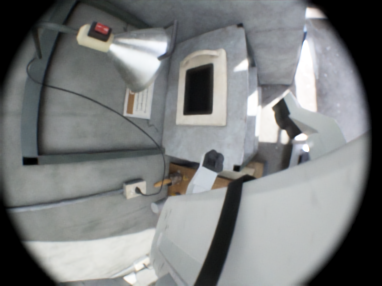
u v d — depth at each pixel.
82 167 0.402
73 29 0.146
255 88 0.738
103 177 0.477
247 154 0.757
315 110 0.804
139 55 0.242
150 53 0.244
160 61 0.257
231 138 0.479
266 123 1.147
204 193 0.071
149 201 0.705
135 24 0.442
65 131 0.339
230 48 0.456
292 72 0.709
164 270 0.056
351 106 0.524
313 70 0.758
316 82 0.760
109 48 0.222
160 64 0.261
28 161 0.216
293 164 0.866
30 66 0.176
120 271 0.520
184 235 0.063
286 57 0.573
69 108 0.340
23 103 0.187
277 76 0.854
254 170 1.068
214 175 0.116
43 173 0.277
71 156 0.341
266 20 0.359
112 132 0.495
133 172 0.603
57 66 0.268
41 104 0.254
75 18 0.247
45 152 0.284
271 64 0.715
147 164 0.670
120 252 0.539
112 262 0.488
